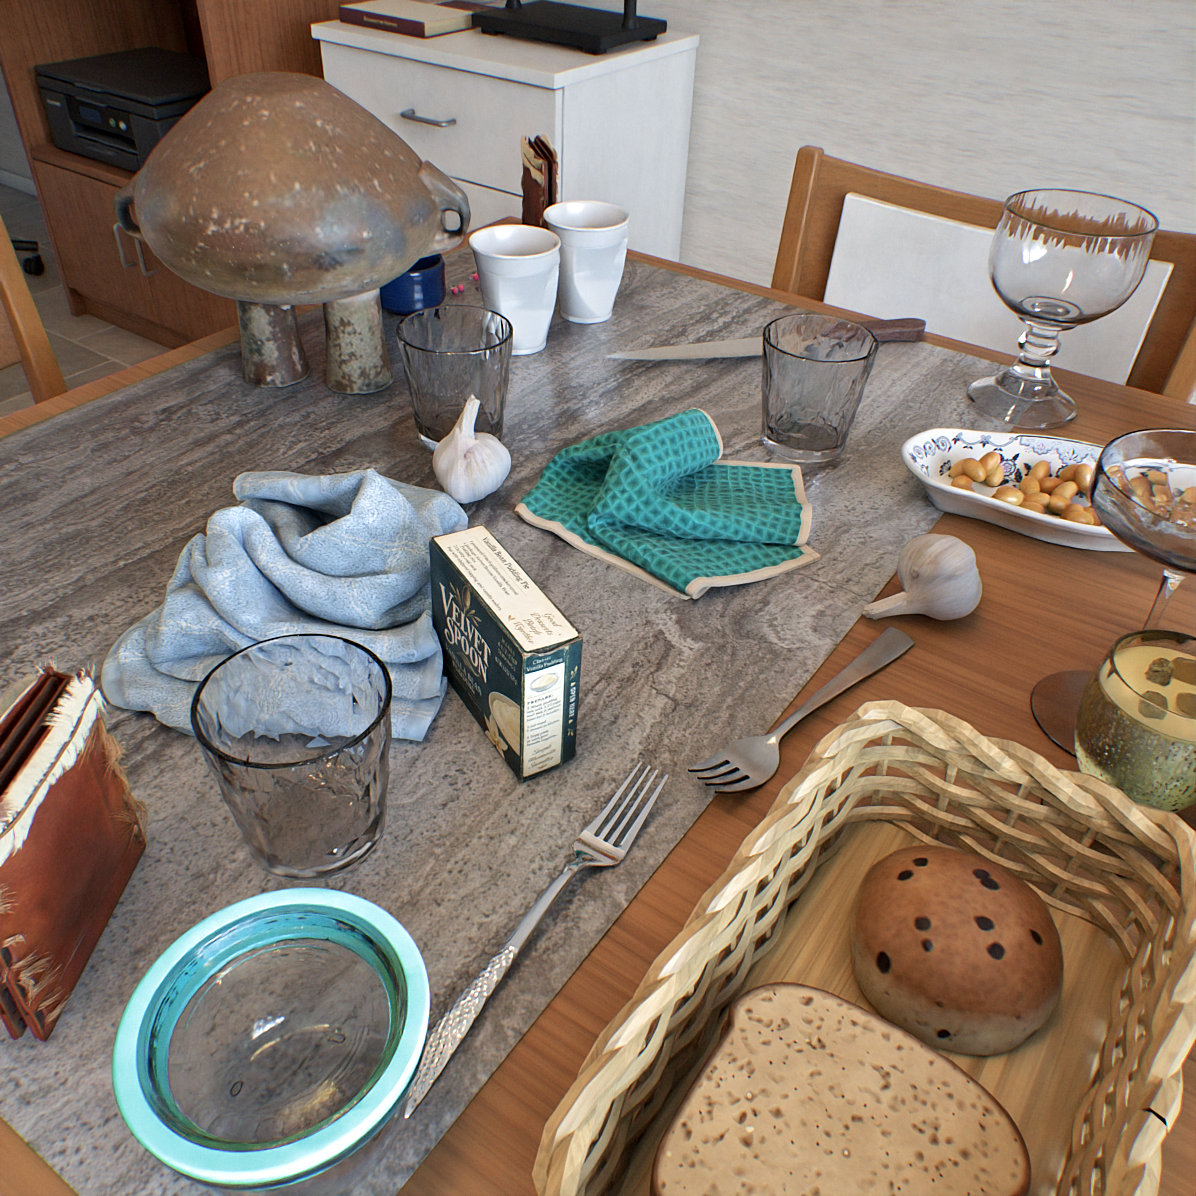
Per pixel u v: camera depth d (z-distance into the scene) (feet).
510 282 2.962
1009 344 3.532
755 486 2.575
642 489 2.298
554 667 1.680
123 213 2.667
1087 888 1.582
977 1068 1.414
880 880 1.522
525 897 1.626
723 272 7.159
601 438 2.492
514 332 3.069
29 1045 1.416
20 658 2.012
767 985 1.332
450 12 6.246
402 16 6.091
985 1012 1.390
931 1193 1.143
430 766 1.832
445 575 1.839
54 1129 1.331
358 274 2.503
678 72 6.435
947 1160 1.171
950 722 1.614
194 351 3.080
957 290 3.563
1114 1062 1.425
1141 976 1.468
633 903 1.630
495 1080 1.403
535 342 3.127
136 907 1.588
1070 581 2.339
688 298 3.520
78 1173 1.292
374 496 1.999
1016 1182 1.156
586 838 1.710
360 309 2.768
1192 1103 1.416
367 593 1.978
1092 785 1.527
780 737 1.891
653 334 3.284
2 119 11.192
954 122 5.877
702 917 1.327
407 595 2.037
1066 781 1.533
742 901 1.436
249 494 2.151
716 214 6.979
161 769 1.805
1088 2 5.263
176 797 1.758
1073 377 3.157
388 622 2.036
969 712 1.995
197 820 1.721
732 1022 1.291
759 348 3.164
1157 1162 1.125
